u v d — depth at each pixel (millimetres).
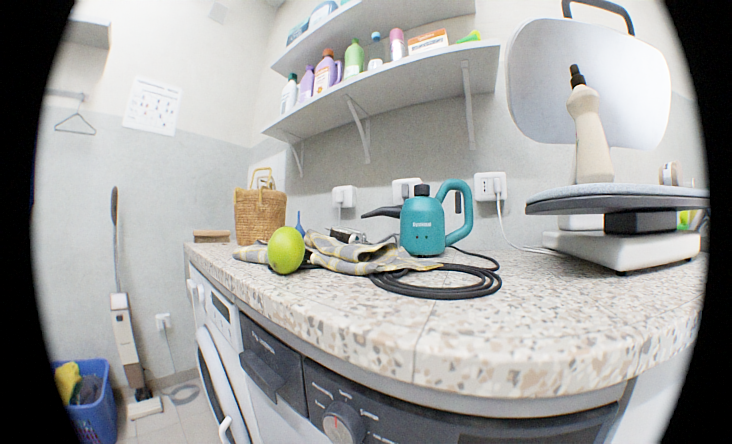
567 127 290
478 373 101
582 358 63
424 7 638
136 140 600
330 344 162
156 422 385
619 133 198
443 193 517
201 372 511
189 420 554
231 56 1180
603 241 166
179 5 636
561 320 107
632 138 171
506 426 100
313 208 1032
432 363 117
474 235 642
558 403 79
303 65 989
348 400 177
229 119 1255
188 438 452
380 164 838
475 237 640
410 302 206
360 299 218
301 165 1090
